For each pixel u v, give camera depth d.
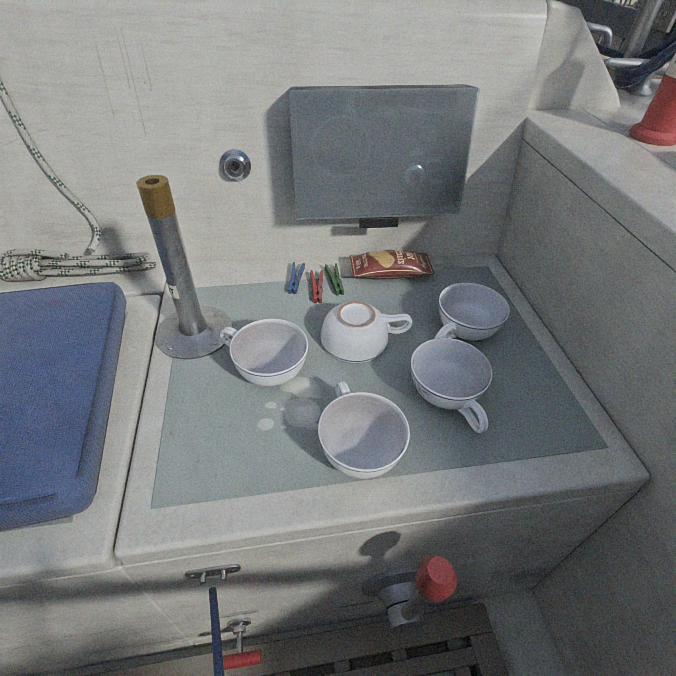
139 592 0.484
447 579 0.404
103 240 0.708
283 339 0.587
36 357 0.508
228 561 0.461
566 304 0.600
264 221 0.710
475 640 0.677
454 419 0.524
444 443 0.501
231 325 0.624
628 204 0.481
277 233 0.723
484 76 0.620
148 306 0.655
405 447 0.445
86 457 0.434
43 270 0.672
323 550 0.481
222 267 0.727
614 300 0.514
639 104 0.705
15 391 0.472
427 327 0.636
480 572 0.637
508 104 0.642
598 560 0.582
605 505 0.518
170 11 0.554
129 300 0.663
